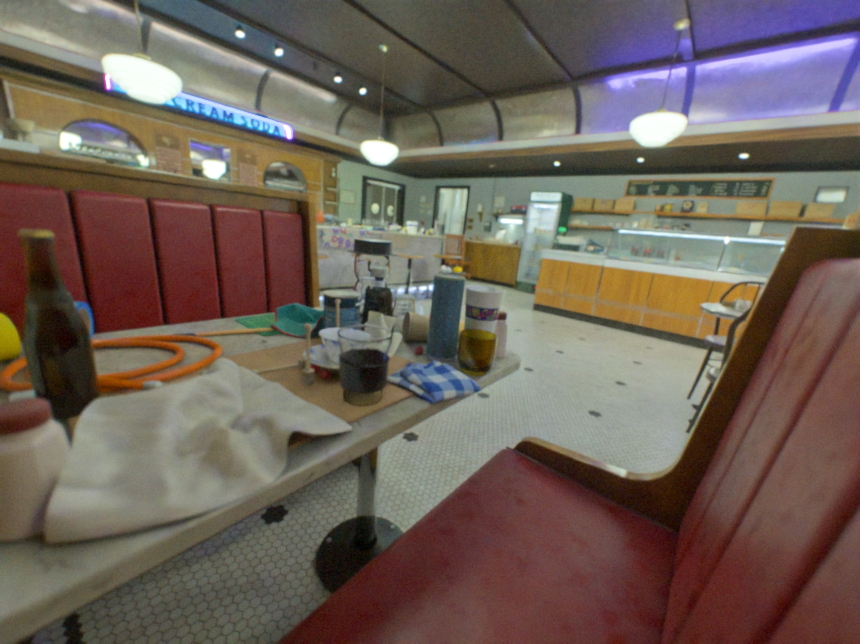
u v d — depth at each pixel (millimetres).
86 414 365
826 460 254
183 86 4798
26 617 247
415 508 1326
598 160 5563
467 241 7800
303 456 427
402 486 1431
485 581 591
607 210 6070
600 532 715
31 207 904
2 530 286
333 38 4115
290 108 5875
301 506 1283
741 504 399
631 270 4320
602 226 6158
